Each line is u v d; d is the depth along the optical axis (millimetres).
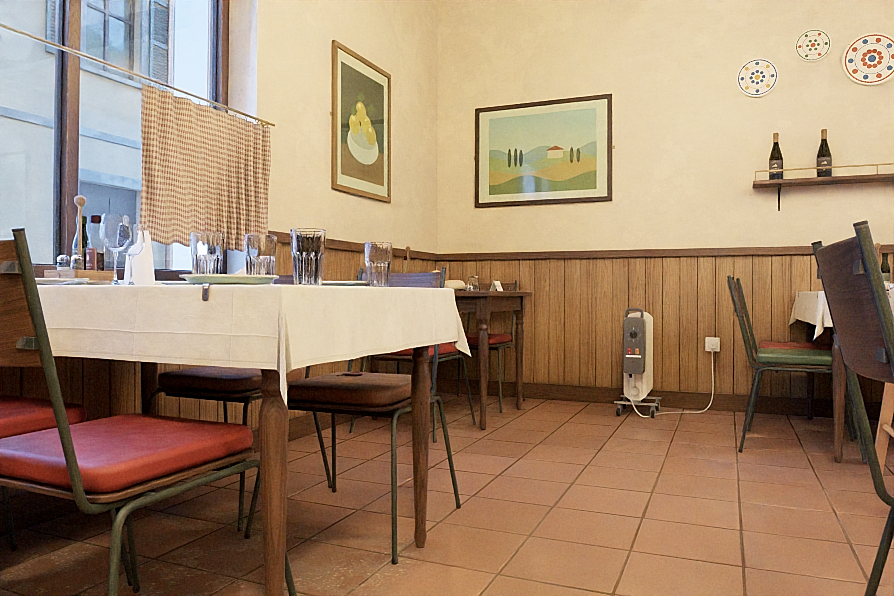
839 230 3871
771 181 3873
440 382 4880
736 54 4093
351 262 3798
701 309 4178
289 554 1838
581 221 4481
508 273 4688
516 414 4009
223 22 3049
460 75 4833
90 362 2232
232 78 3080
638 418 3877
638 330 3796
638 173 4332
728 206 4114
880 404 3774
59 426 970
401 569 1743
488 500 2335
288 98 3243
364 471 2709
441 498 2355
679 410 4144
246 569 1737
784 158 3988
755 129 4052
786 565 1761
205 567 1747
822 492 2414
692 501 2318
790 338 3980
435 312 1801
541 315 4593
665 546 1904
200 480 1179
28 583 1627
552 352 4561
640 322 3791
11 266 920
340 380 2076
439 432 3478
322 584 1650
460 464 2829
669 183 4255
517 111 4647
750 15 4060
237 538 1955
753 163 4057
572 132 4493
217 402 2804
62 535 1956
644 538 1967
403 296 1632
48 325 1416
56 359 2117
